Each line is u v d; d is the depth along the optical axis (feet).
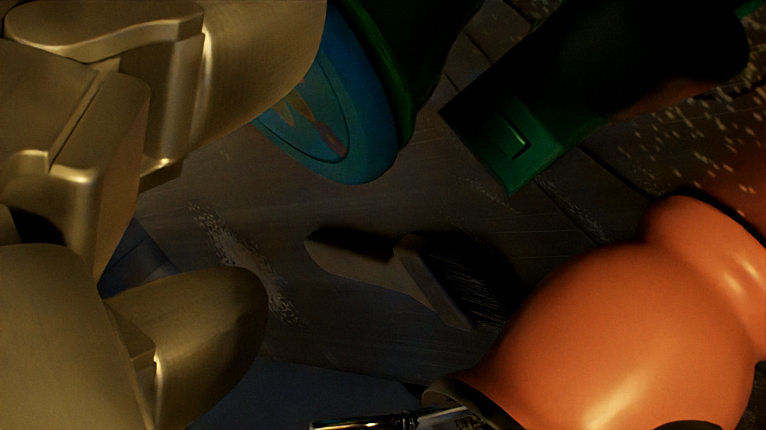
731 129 1.750
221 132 0.779
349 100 1.769
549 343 1.816
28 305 0.546
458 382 1.821
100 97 0.676
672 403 1.792
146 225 4.564
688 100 1.779
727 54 1.174
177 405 0.869
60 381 0.526
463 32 2.100
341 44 1.724
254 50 0.763
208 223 3.950
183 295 0.881
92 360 0.538
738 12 1.434
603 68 1.330
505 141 1.748
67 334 0.542
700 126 1.797
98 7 0.715
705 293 1.836
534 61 1.629
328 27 1.714
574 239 2.284
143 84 0.690
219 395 0.903
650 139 1.908
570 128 1.680
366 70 1.747
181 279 0.893
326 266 3.222
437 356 3.209
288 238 3.474
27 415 0.512
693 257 1.869
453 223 2.621
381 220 2.898
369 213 2.924
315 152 1.986
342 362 3.864
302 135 1.980
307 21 0.795
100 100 0.674
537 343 1.824
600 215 2.161
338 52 1.726
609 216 2.142
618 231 2.152
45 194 0.639
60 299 0.553
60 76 0.668
